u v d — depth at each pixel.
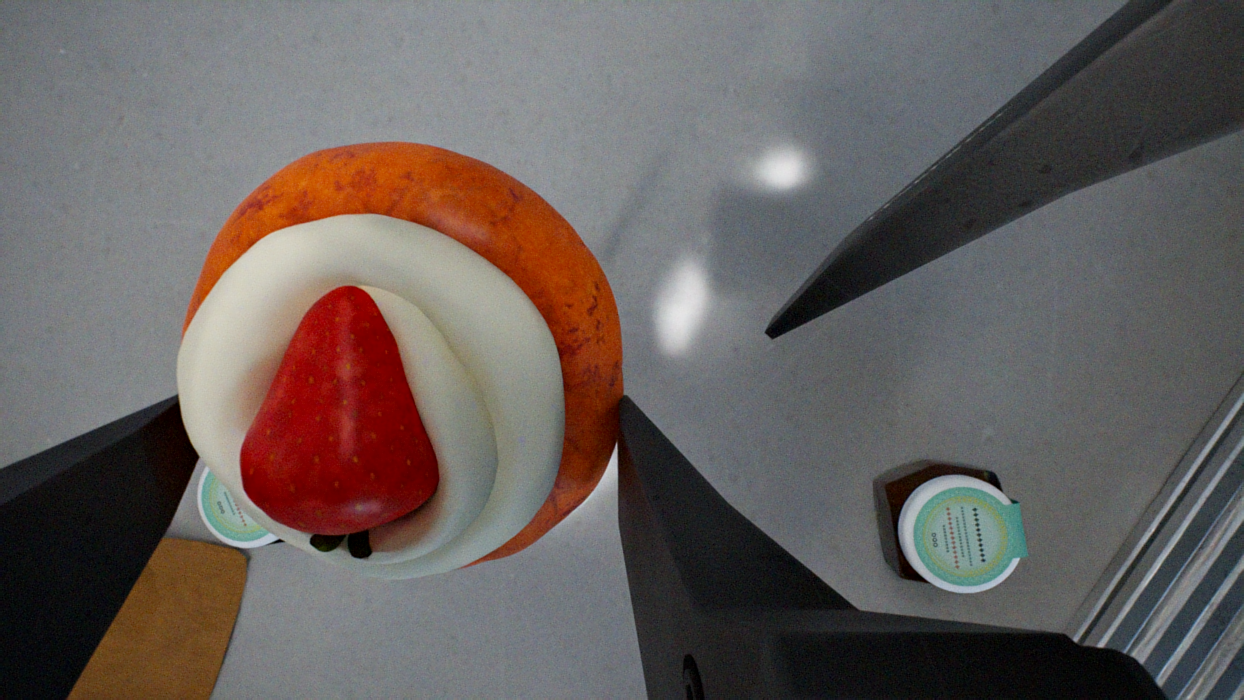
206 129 0.435
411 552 0.105
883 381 0.395
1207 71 0.071
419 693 0.416
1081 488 0.384
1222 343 0.379
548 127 0.415
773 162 0.403
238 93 0.434
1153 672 0.351
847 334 0.397
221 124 0.434
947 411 0.391
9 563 0.091
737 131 0.405
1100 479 0.383
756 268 0.402
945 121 0.394
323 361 0.096
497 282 0.101
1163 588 0.351
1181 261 0.382
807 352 0.399
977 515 0.337
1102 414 0.384
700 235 0.406
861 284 0.092
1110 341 0.384
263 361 0.100
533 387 0.103
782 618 0.063
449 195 0.107
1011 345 0.389
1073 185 0.078
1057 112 0.077
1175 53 0.071
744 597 0.074
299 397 0.096
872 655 0.050
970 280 0.391
